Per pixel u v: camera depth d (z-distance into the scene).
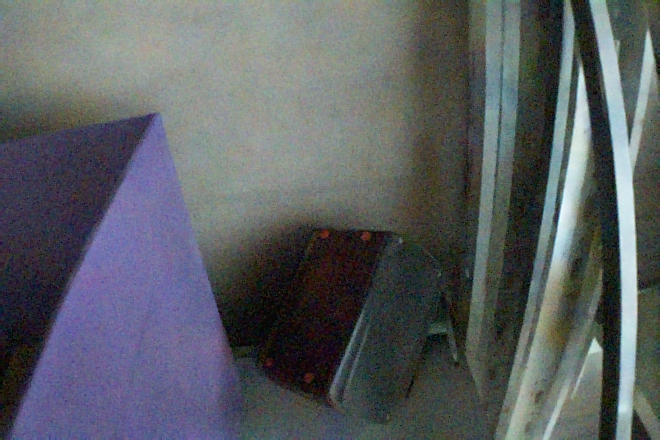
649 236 0.424
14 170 0.286
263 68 0.330
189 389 0.256
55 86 0.327
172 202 0.280
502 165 0.350
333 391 0.287
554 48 0.296
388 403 0.321
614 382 0.243
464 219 0.373
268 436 0.355
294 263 0.417
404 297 0.331
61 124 0.342
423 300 0.346
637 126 0.304
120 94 0.334
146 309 0.214
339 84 0.338
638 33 0.286
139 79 0.329
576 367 0.439
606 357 0.243
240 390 0.389
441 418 0.349
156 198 0.251
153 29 0.311
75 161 0.286
